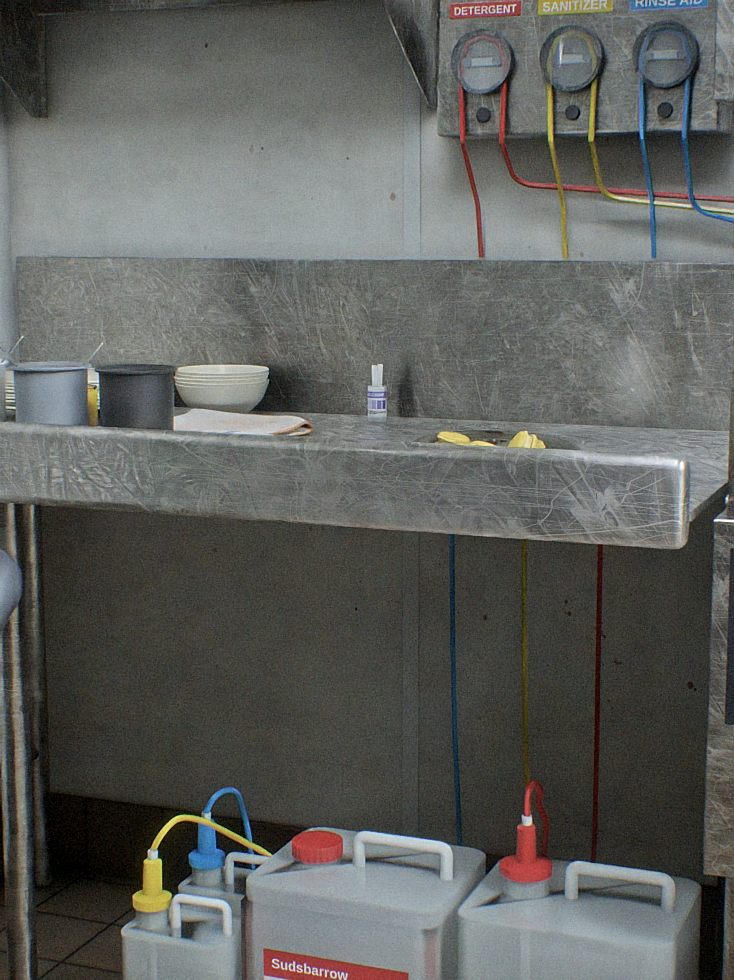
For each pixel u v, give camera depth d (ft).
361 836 7.293
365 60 8.752
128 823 9.950
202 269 9.152
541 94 8.064
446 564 9.005
